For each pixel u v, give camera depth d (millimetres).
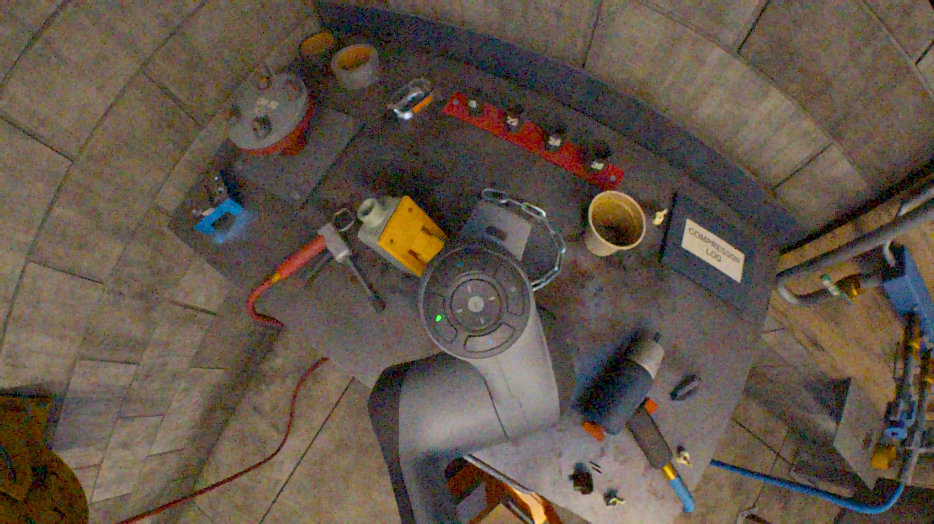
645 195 538
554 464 487
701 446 442
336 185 638
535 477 488
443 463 279
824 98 205
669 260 498
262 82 535
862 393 443
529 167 583
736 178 439
